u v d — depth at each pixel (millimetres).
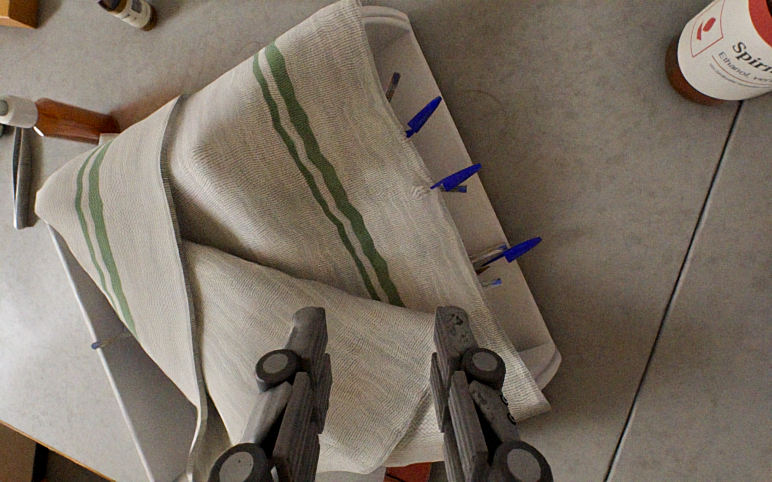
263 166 203
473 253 243
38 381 379
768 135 207
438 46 250
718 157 214
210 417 262
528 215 243
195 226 230
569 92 232
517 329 239
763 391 217
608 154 229
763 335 215
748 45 158
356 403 203
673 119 218
